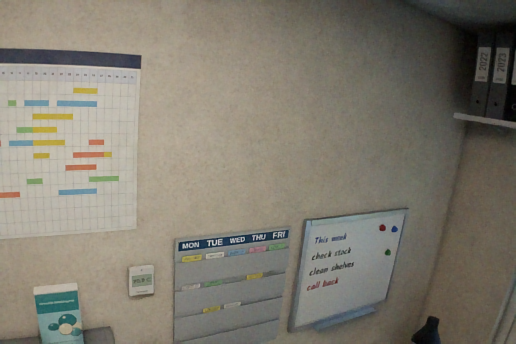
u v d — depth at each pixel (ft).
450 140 5.062
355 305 4.902
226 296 3.778
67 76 2.542
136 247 3.199
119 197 2.993
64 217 2.809
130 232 3.136
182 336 3.649
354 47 3.761
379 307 5.290
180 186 3.250
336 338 4.983
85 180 2.819
